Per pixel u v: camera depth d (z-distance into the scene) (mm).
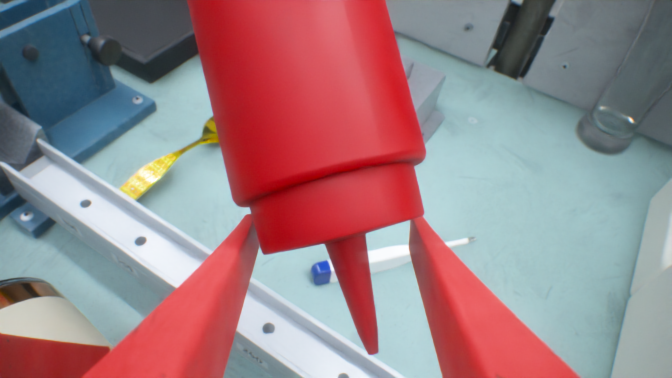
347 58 109
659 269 305
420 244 129
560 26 429
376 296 319
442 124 439
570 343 310
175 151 366
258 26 109
